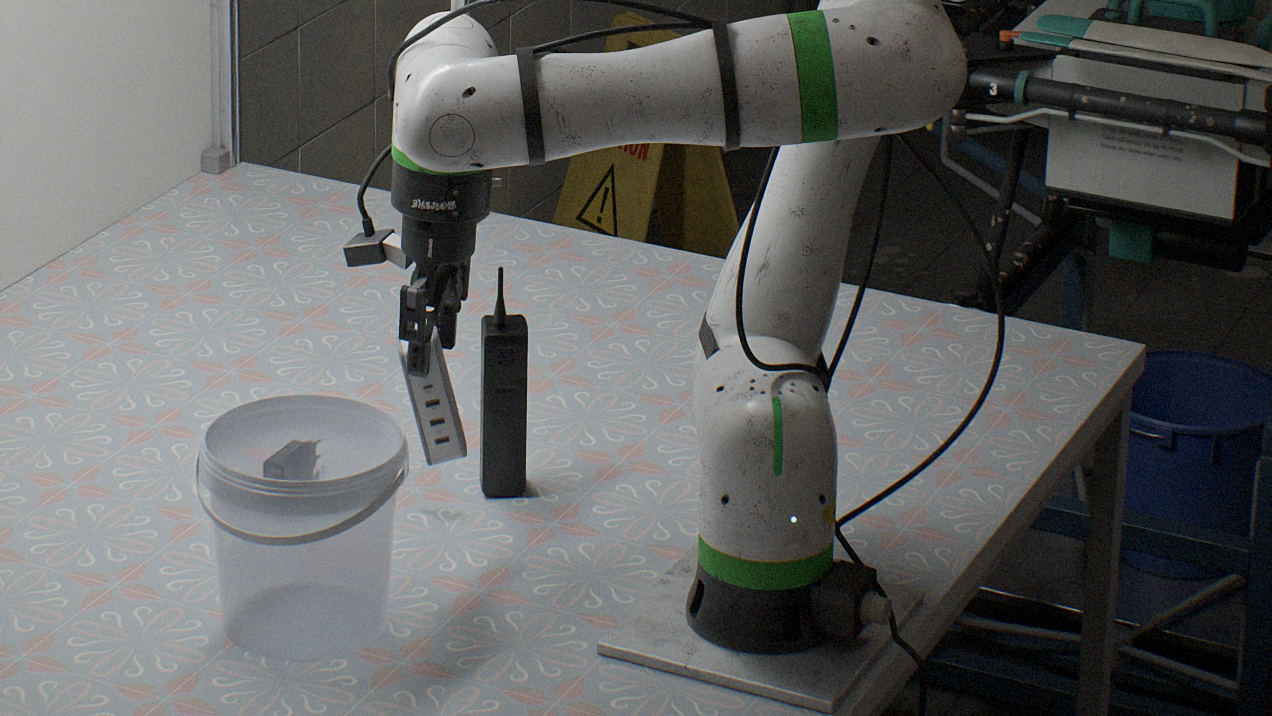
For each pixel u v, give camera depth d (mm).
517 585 3485
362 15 5594
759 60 3171
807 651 3338
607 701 3267
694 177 6188
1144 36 4498
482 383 3638
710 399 3362
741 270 3256
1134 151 4593
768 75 3167
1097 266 6640
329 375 3965
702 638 3359
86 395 3901
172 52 4464
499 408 3637
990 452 3800
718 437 3304
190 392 3914
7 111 4134
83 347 4028
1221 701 4776
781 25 3194
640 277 4259
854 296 4213
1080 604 4980
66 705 3242
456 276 3416
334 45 5521
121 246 4325
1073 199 4811
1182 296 6506
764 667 3307
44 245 4255
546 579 3499
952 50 3185
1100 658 4186
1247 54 4439
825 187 3410
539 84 3179
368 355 4020
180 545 3556
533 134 3176
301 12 5402
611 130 3191
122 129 4380
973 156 5513
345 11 5538
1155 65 4557
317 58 5475
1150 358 5199
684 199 6258
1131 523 4631
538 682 3299
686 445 3804
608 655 3347
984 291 4839
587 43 6444
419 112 3174
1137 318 6402
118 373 3960
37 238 4238
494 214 4451
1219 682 4708
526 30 6186
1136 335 6327
